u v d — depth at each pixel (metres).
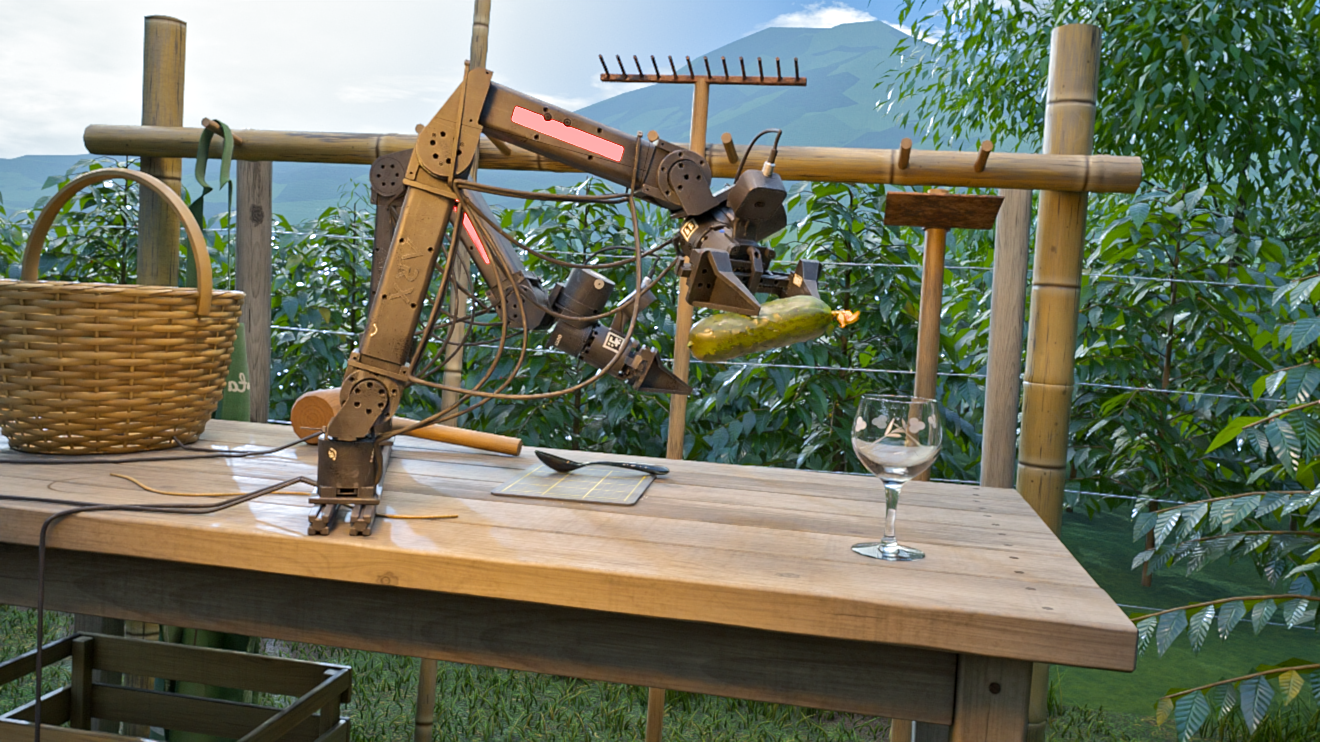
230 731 1.599
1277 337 2.398
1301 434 2.065
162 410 1.427
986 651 0.897
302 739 1.577
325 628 1.091
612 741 2.416
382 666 2.733
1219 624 2.318
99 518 1.054
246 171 3.014
